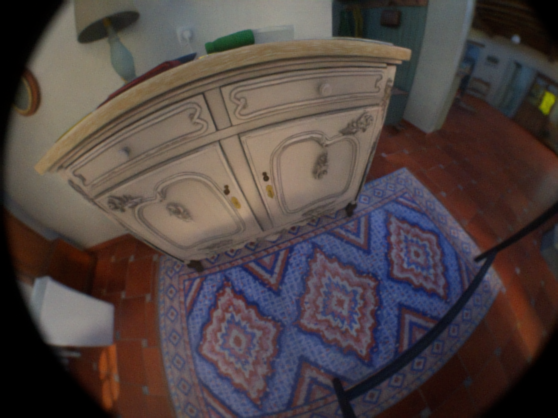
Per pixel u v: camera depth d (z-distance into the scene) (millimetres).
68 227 618
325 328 652
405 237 938
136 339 514
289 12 521
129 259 899
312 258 921
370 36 1755
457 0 563
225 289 808
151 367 419
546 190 881
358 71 371
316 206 780
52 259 385
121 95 187
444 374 342
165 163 350
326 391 426
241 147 426
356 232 1009
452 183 1206
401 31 1302
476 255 734
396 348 520
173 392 348
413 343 514
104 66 330
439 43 1008
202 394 381
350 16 1836
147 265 882
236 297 778
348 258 900
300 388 446
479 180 1192
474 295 572
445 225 942
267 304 753
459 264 734
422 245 880
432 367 392
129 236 1018
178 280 827
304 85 358
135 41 347
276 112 385
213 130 352
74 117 354
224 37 325
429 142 1673
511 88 2767
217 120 346
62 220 556
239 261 928
